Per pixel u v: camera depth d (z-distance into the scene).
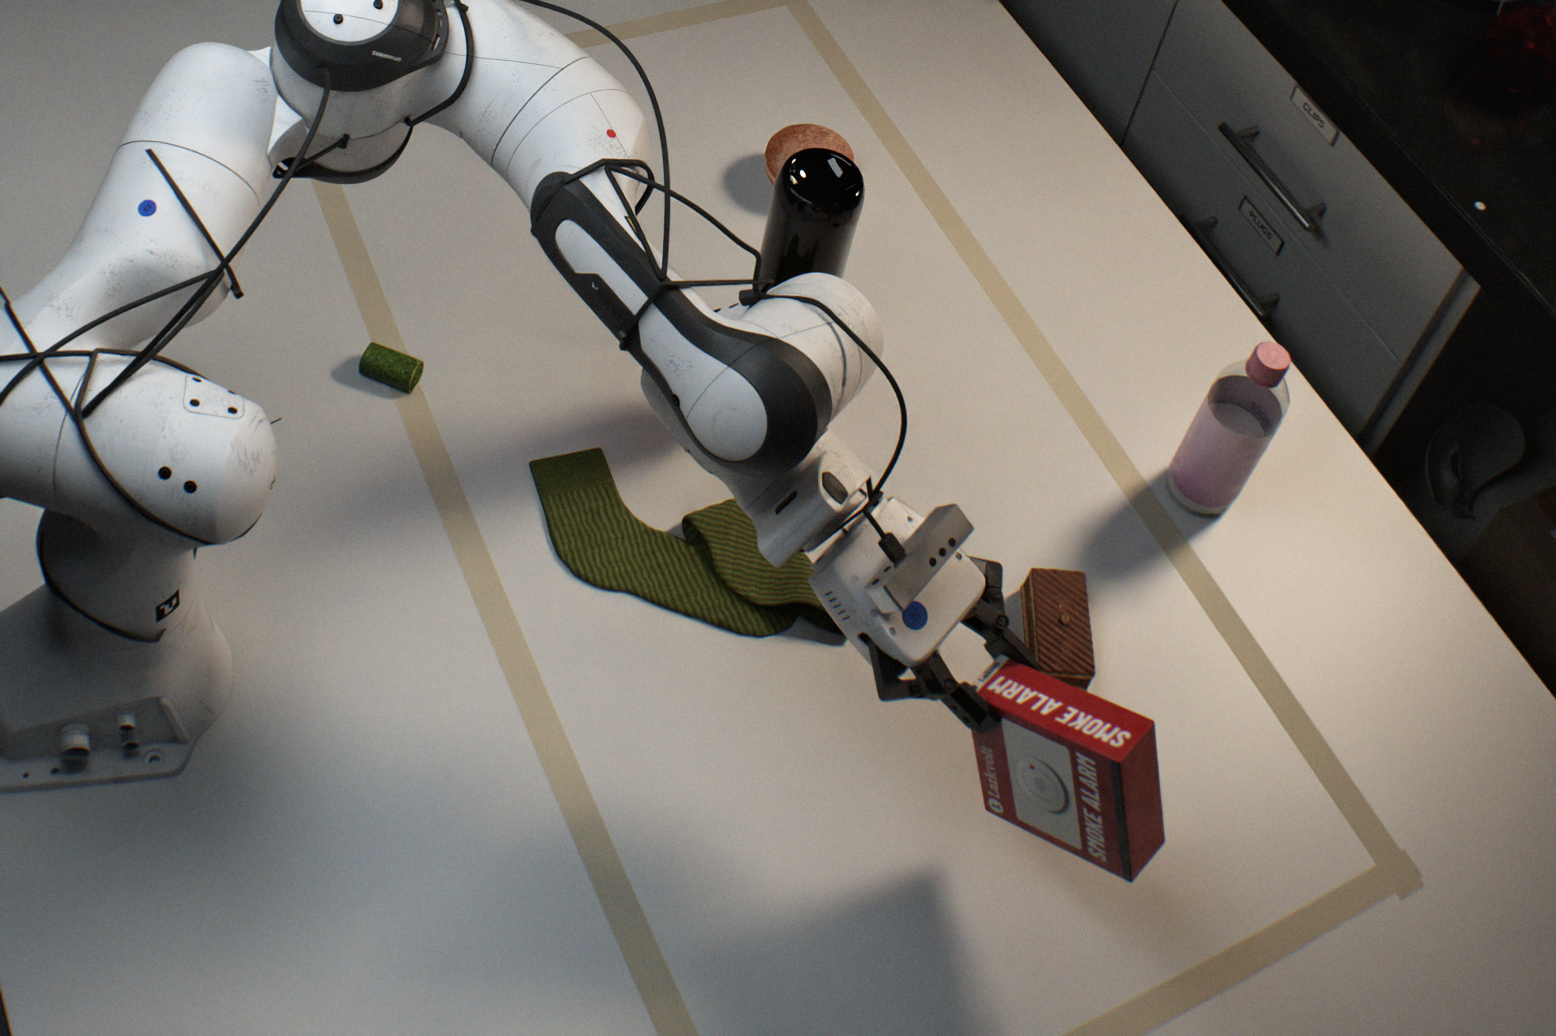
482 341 1.630
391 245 1.706
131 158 1.179
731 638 1.422
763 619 1.432
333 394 1.563
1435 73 1.850
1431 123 1.786
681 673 1.392
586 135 1.235
